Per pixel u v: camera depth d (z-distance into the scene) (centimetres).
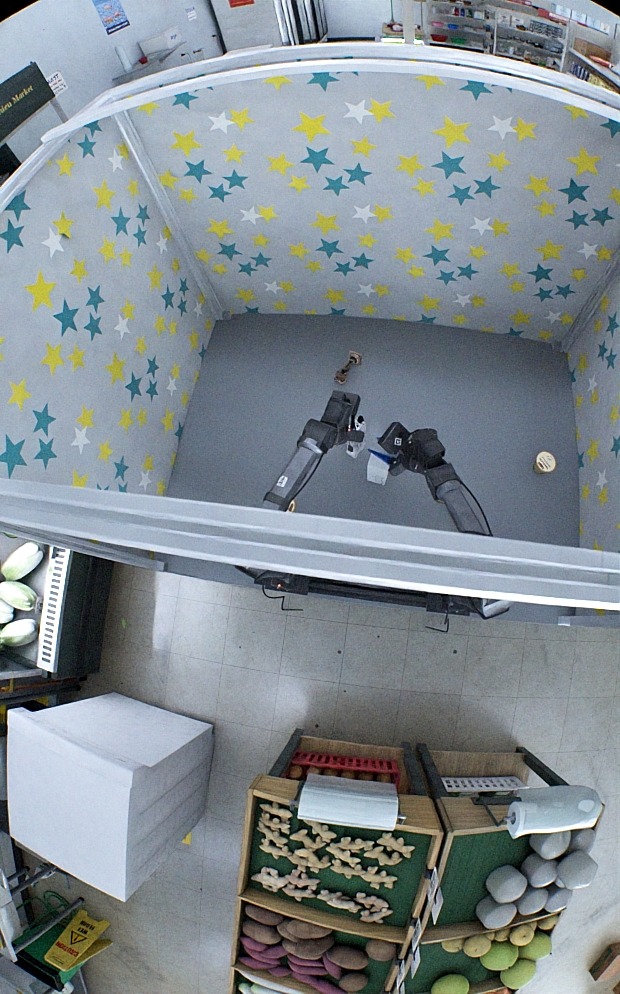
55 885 175.9
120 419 100.5
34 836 107.0
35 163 44.7
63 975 114.2
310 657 197.2
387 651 193.3
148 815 121.7
